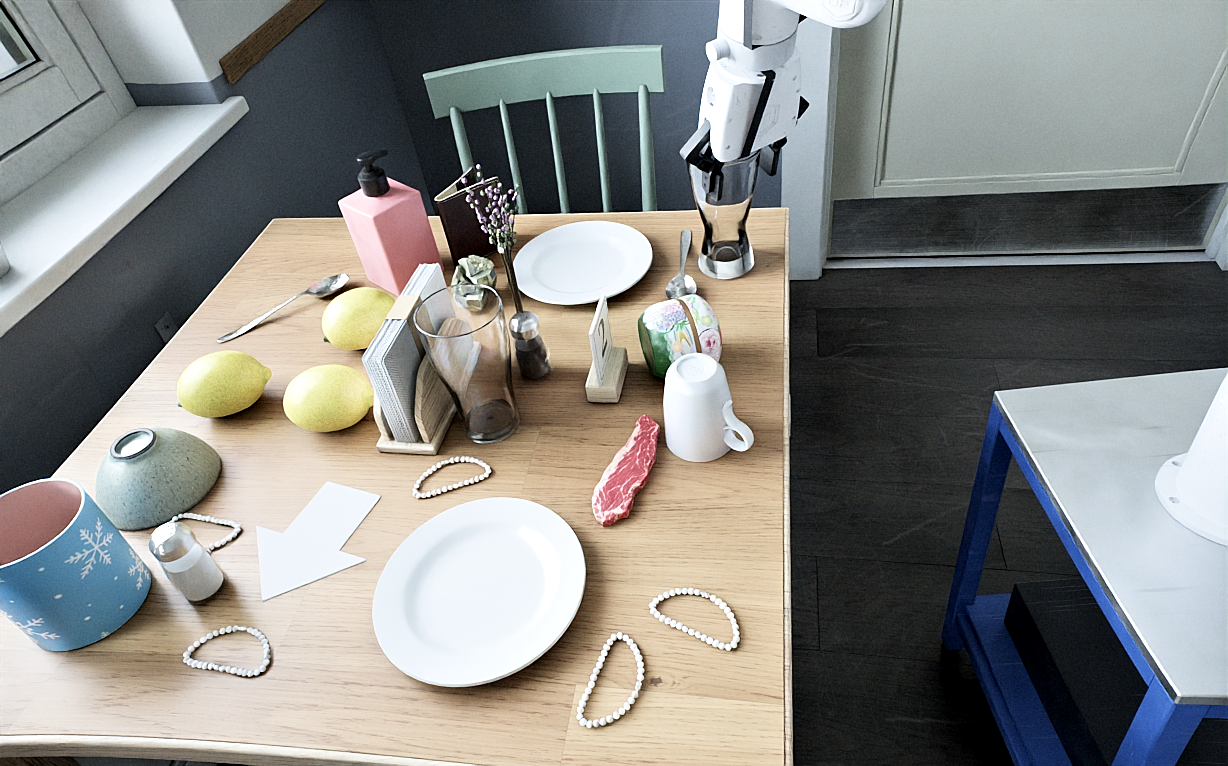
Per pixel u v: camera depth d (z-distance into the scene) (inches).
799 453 71.66
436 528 31.95
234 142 59.21
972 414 72.66
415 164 87.42
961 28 74.90
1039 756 46.39
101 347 48.17
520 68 57.00
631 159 84.05
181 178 54.18
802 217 84.70
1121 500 37.29
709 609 28.67
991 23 74.31
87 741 28.36
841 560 63.41
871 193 85.81
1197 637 32.62
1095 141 79.65
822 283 88.83
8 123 50.22
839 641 58.67
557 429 36.00
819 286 88.51
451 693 27.62
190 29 55.14
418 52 80.41
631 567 30.29
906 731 53.79
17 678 30.46
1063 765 45.99
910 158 83.28
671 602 29.04
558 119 82.50
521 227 48.86
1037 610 48.14
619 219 48.17
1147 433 39.84
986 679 50.31
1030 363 76.36
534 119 82.92
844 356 79.99
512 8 76.24
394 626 29.03
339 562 32.13
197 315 46.02
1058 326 79.49
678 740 25.57
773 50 31.78
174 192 53.58
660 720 26.08
